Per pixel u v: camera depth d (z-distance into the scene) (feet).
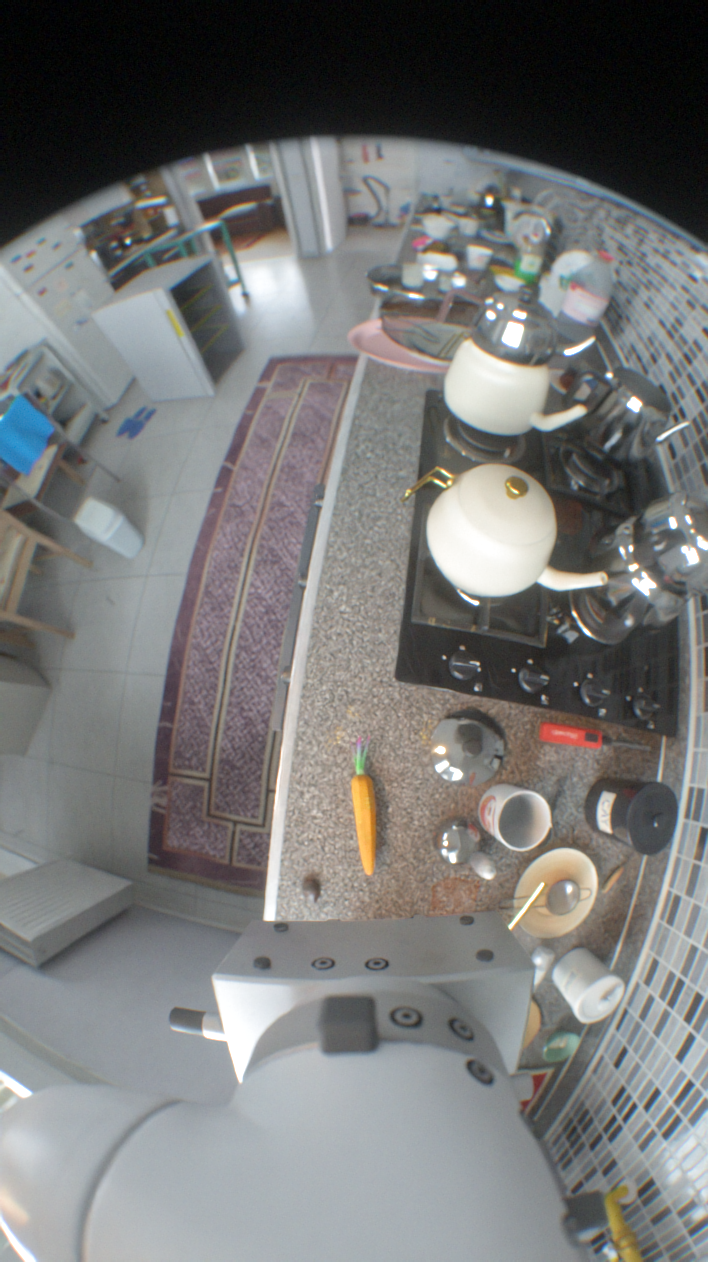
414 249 1.533
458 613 1.652
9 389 2.122
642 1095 1.134
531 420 1.317
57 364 2.632
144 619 4.847
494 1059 0.242
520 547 1.125
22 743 4.856
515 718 1.789
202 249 3.130
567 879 1.718
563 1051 1.787
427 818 1.830
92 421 4.740
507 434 1.454
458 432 1.589
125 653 4.883
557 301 1.324
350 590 1.799
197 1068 2.262
